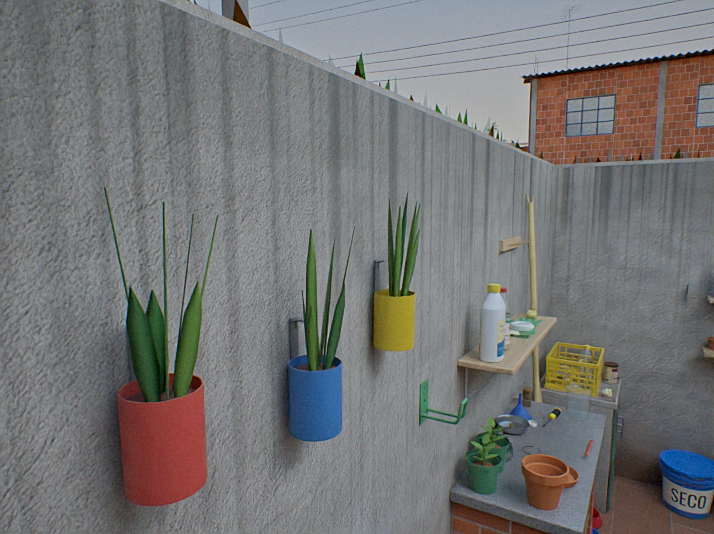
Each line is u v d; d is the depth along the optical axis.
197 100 0.672
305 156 0.890
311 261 0.837
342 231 1.014
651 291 2.997
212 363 0.727
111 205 0.574
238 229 0.756
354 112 1.025
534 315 2.334
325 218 0.958
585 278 3.191
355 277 1.071
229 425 0.766
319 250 0.947
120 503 0.608
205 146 0.689
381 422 1.228
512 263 2.333
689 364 2.934
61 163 0.522
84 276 0.551
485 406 2.077
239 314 0.769
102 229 0.566
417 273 1.363
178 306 0.667
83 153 0.541
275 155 0.819
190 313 0.575
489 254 1.979
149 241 0.621
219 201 0.719
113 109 0.568
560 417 2.323
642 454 3.129
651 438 3.090
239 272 0.764
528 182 2.526
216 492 0.750
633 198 2.991
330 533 1.049
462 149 1.619
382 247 1.172
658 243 2.948
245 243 0.771
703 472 2.738
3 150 0.474
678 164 2.847
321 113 0.924
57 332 0.529
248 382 0.797
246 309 0.782
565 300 3.274
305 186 0.895
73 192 0.535
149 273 0.624
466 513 1.726
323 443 1.003
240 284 0.767
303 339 0.920
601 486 2.816
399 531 1.370
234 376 0.768
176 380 0.582
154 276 0.631
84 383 0.559
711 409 2.899
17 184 0.486
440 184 1.469
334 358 0.904
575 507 1.622
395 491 1.329
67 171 0.528
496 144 1.966
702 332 2.880
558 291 3.291
